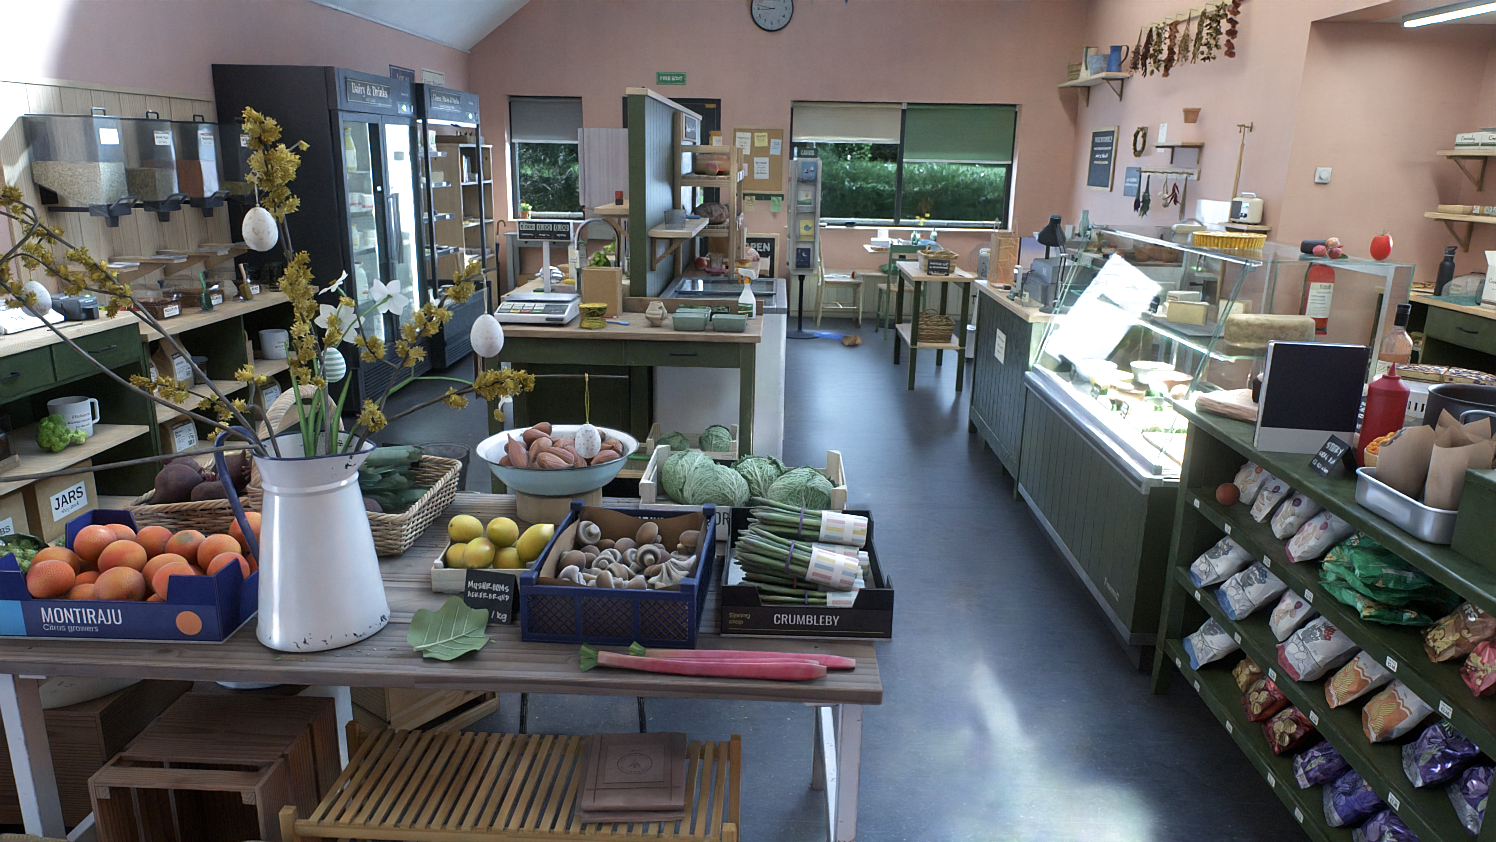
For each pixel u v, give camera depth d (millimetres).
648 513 2054
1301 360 2300
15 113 4050
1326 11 5379
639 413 4812
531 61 9911
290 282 1381
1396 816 2002
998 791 2552
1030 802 2510
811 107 10088
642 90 4420
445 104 7079
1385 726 2007
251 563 1872
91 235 4518
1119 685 3081
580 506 2039
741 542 1842
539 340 4184
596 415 4882
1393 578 1971
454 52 9504
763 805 2478
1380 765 1946
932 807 2483
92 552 1785
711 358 4172
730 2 9702
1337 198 5775
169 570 1666
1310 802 2209
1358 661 2148
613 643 1700
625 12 9760
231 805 2019
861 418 6183
